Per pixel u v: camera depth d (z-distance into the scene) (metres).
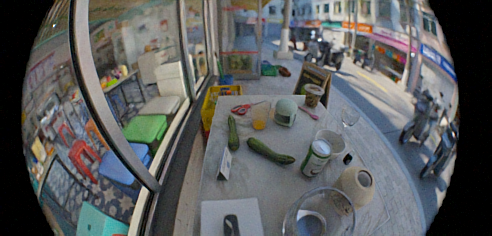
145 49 2.577
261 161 0.423
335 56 3.782
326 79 1.162
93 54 3.205
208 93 1.244
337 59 3.839
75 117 2.025
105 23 2.615
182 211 0.600
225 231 0.222
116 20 2.718
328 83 1.217
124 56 3.238
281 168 0.397
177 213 0.543
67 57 1.927
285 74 3.184
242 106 0.675
